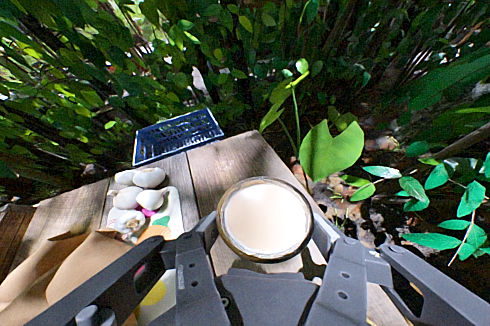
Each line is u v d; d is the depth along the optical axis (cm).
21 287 16.0
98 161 132.3
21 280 16.1
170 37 64.8
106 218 26.4
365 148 96.3
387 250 5.8
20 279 16.0
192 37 62.0
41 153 118.2
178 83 92.3
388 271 5.4
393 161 84.4
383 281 5.5
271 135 138.6
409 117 49.6
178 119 80.0
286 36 90.4
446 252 53.6
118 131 117.4
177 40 66.9
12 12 43.0
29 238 25.7
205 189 27.4
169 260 6.9
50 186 134.5
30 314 13.0
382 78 186.7
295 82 71.7
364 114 122.2
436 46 90.1
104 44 77.9
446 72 44.0
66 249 20.5
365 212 75.0
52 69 70.6
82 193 31.4
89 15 58.2
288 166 110.4
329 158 50.4
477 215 56.1
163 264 6.9
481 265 46.6
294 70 85.5
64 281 14.1
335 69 70.8
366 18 98.9
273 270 18.1
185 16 65.7
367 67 91.6
